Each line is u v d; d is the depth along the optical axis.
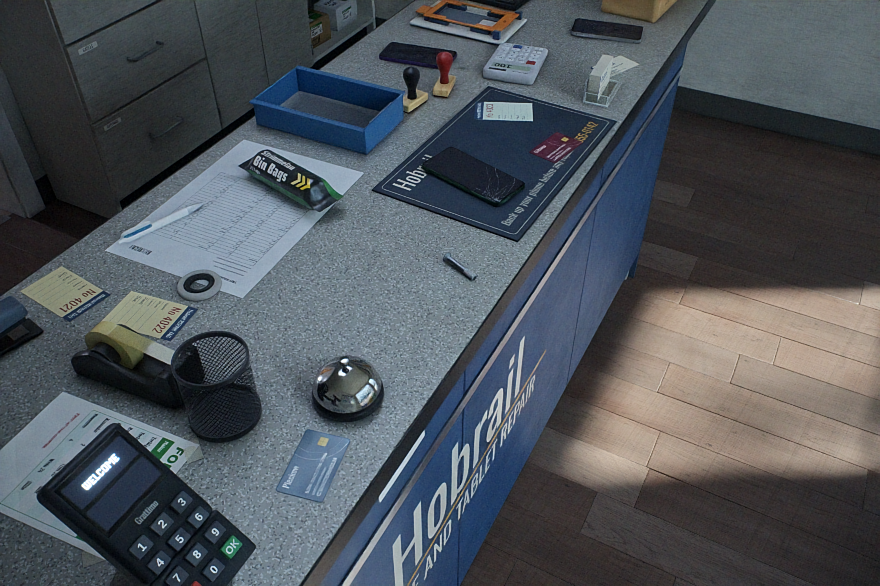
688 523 1.852
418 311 1.047
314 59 3.386
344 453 0.876
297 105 1.441
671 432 2.047
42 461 0.868
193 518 0.676
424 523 1.229
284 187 1.201
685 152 3.042
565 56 1.604
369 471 0.859
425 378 0.959
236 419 0.872
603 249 1.861
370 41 1.653
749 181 2.897
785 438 2.035
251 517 0.817
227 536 0.690
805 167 2.964
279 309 1.049
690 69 3.162
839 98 2.967
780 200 2.809
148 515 0.661
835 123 3.025
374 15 3.705
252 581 0.766
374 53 1.612
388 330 1.020
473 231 1.175
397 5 3.625
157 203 1.224
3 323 0.967
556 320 1.638
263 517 0.817
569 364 1.949
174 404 0.914
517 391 1.519
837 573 1.765
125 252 1.134
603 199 1.671
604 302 2.130
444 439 1.180
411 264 1.118
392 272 1.105
